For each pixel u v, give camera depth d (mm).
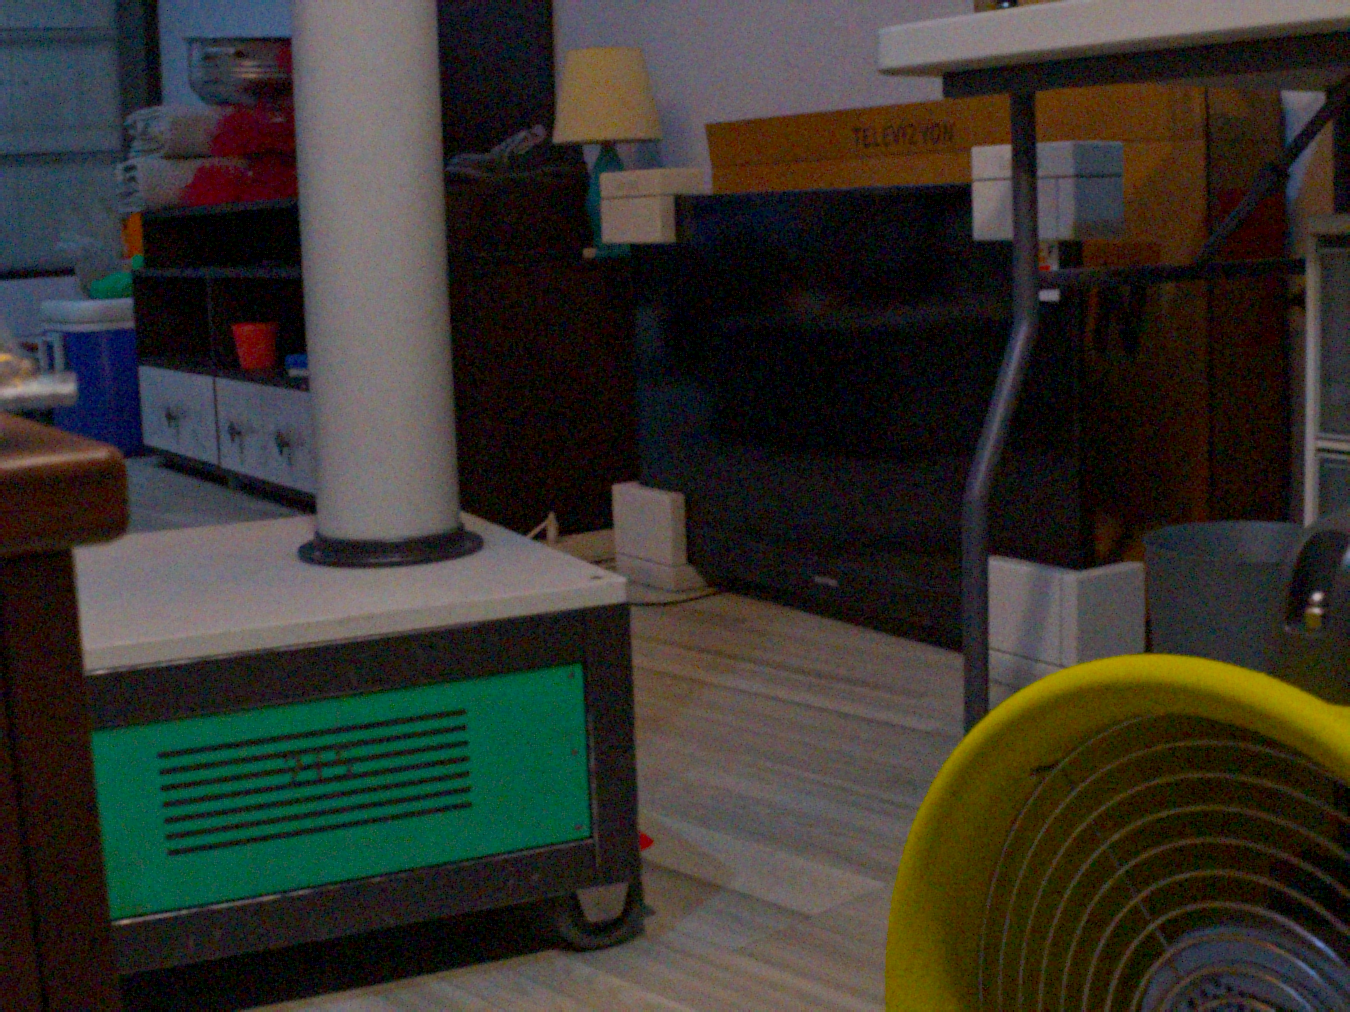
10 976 431
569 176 3411
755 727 2031
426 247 1458
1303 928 649
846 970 1361
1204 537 1816
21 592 424
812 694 2160
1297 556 652
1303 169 2160
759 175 2829
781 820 1714
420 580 1396
